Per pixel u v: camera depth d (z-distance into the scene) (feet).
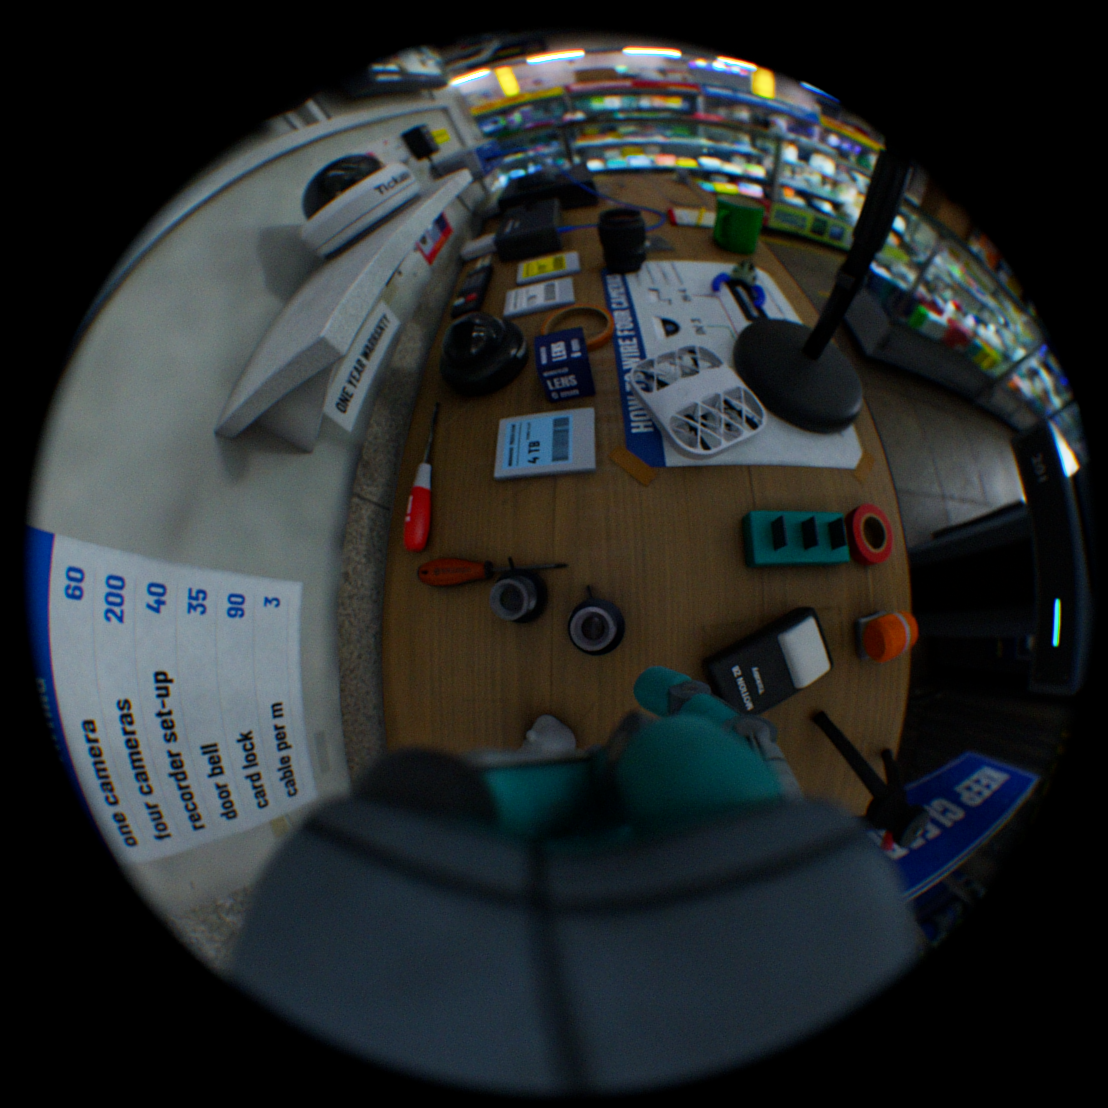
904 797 0.278
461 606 0.931
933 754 0.914
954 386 2.051
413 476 1.061
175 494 0.301
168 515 0.288
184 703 0.285
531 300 1.066
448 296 1.341
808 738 0.635
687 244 1.002
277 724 0.530
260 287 0.340
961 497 2.227
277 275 0.370
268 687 0.530
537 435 0.930
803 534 0.670
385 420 1.058
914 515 2.551
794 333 0.701
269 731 0.499
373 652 1.014
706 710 0.287
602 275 1.052
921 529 2.493
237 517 0.476
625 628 0.814
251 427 0.477
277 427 0.529
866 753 0.560
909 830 0.194
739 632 0.742
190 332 0.211
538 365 0.804
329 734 0.698
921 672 2.218
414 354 1.168
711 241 0.978
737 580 0.765
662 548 0.825
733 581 0.767
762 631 0.673
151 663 0.224
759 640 0.645
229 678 0.422
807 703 0.657
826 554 0.648
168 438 0.255
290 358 0.285
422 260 0.967
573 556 0.877
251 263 0.268
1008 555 0.510
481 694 0.873
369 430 0.979
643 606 0.813
